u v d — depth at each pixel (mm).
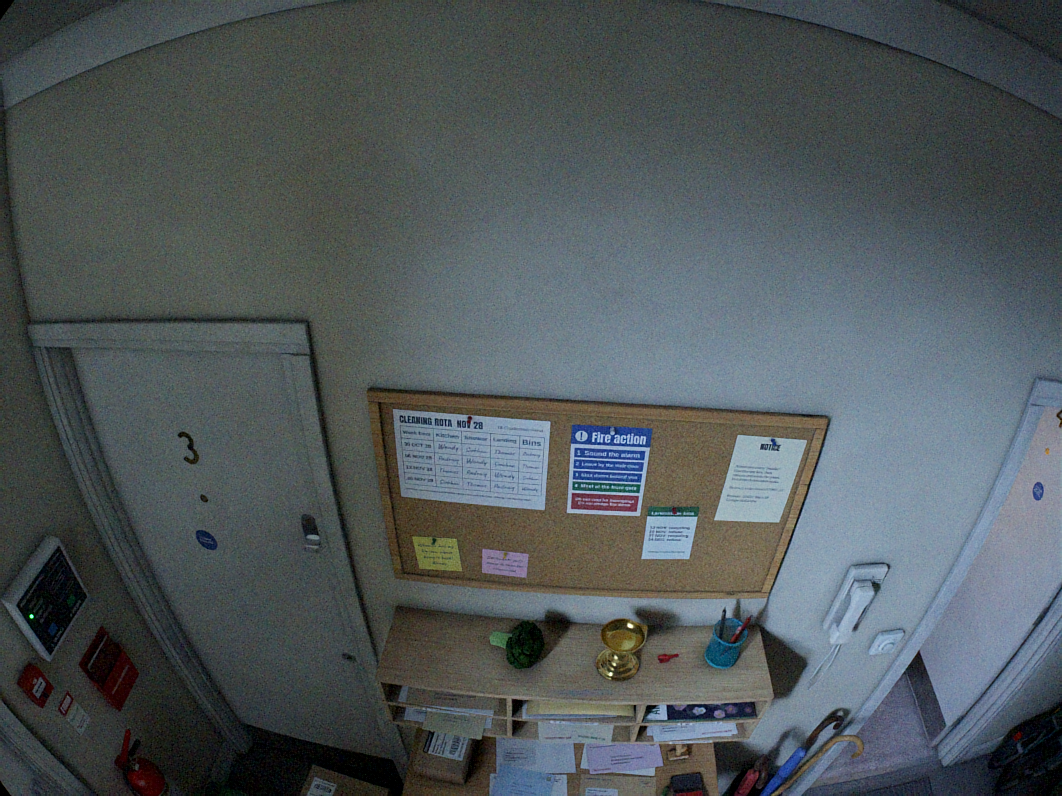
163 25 753
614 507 1217
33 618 1008
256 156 912
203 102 856
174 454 1348
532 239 974
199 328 1064
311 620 1618
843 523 1231
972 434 1099
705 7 761
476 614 1427
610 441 1140
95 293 1052
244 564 1525
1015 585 1817
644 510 1218
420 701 1288
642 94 844
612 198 932
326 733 2007
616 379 1090
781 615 1387
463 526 1268
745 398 1093
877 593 1346
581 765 1534
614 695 1228
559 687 1246
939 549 1268
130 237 987
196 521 1460
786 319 1011
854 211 902
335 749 2077
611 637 1267
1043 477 1741
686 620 1401
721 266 974
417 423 1146
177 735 1687
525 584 1343
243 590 1586
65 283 1040
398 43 816
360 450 1202
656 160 896
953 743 1974
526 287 1016
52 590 1109
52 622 1085
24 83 764
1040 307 936
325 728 1984
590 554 1286
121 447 1357
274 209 961
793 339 1028
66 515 1267
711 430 1117
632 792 1448
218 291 1043
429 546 1303
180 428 1304
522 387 1109
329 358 1103
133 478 1409
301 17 787
